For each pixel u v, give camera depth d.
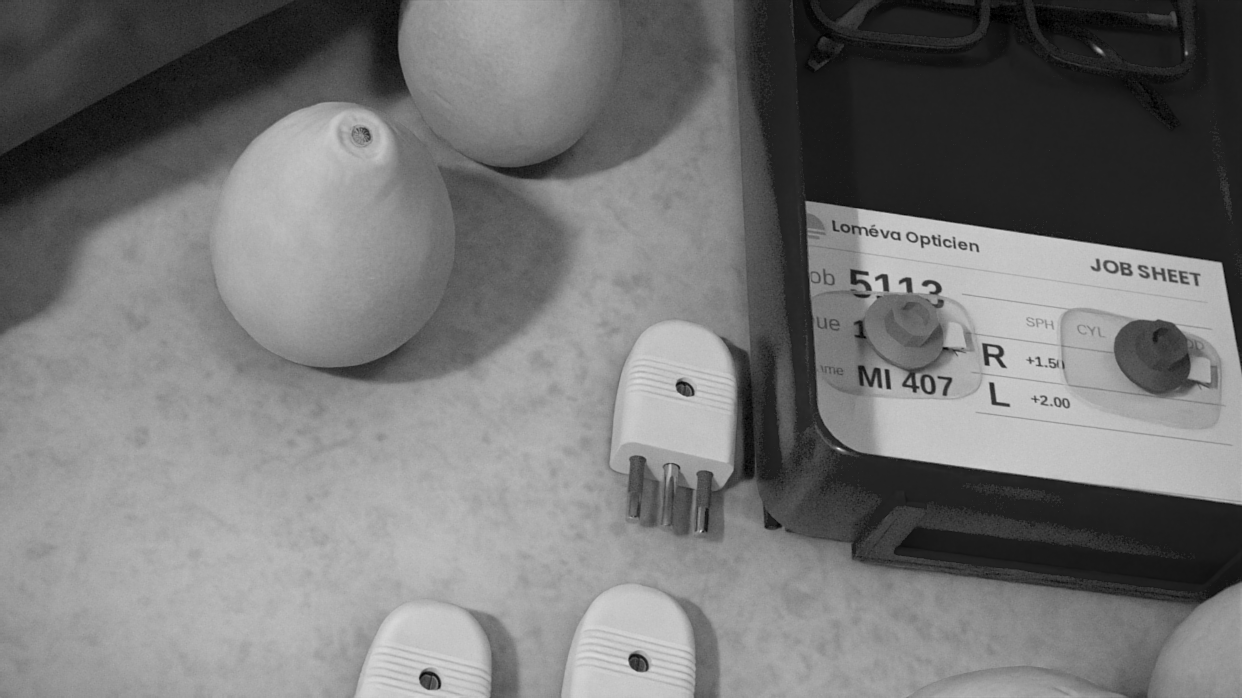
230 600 0.643
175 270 0.688
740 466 0.708
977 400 0.733
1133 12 0.824
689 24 0.786
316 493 0.666
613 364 0.713
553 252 0.727
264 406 0.675
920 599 0.703
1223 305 0.779
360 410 0.682
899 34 0.775
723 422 0.692
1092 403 0.741
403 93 0.741
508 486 0.684
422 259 0.631
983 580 0.712
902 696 0.685
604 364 0.713
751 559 0.694
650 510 0.692
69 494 0.646
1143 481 0.735
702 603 0.682
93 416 0.659
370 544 0.663
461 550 0.670
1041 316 0.756
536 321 0.713
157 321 0.679
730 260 0.744
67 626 0.627
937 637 0.698
